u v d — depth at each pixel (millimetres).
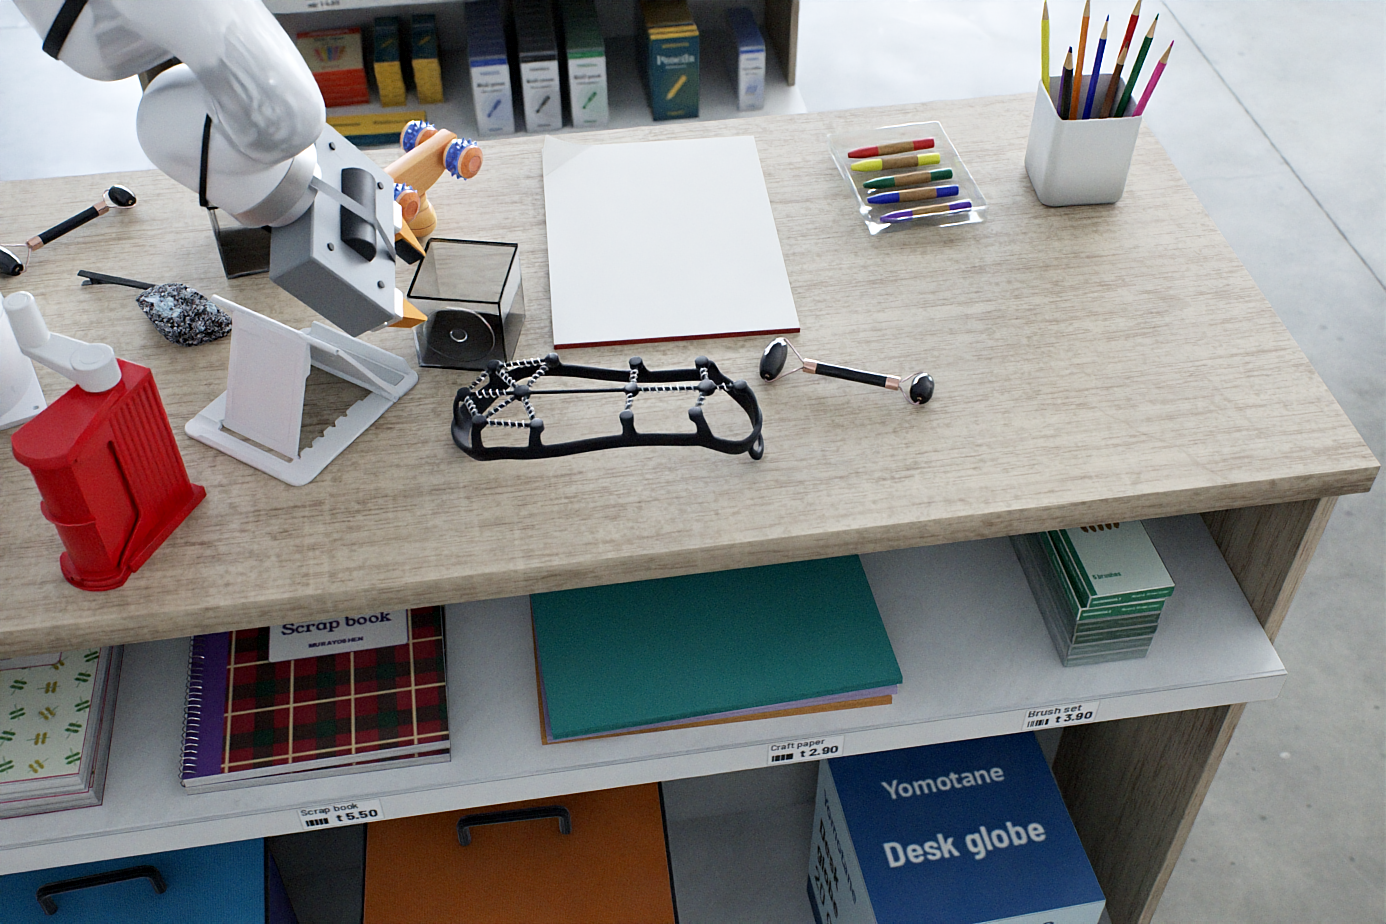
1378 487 2463
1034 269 1340
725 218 1385
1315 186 3064
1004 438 1186
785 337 1274
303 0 2769
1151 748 1607
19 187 1429
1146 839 1651
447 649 1308
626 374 1177
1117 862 1746
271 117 963
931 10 3581
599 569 1103
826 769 1590
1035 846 1513
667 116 3017
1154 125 3226
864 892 1486
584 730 1221
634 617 1301
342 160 1116
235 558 1098
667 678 1254
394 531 1117
